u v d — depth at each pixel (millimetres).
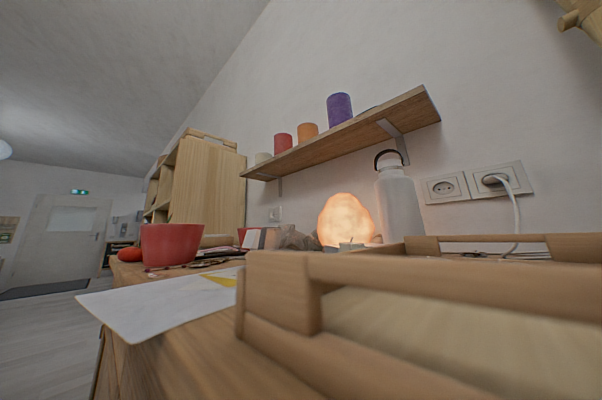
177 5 1306
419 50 538
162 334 103
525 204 354
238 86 1445
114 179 4550
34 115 2377
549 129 349
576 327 79
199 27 1447
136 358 213
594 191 306
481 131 415
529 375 54
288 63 1007
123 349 277
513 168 365
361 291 137
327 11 852
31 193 3676
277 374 67
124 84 1952
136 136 2940
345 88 705
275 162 702
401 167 387
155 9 1324
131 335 99
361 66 670
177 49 1610
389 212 357
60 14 1334
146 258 334
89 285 3257
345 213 403
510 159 377
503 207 373
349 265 58
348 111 557
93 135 2871
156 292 172
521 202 358
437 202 440
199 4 1305
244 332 86
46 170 3870
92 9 1312
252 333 83
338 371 55
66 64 1711
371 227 408
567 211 321
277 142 743
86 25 1408
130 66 1752
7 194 3490
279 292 76
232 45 1592
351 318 94
